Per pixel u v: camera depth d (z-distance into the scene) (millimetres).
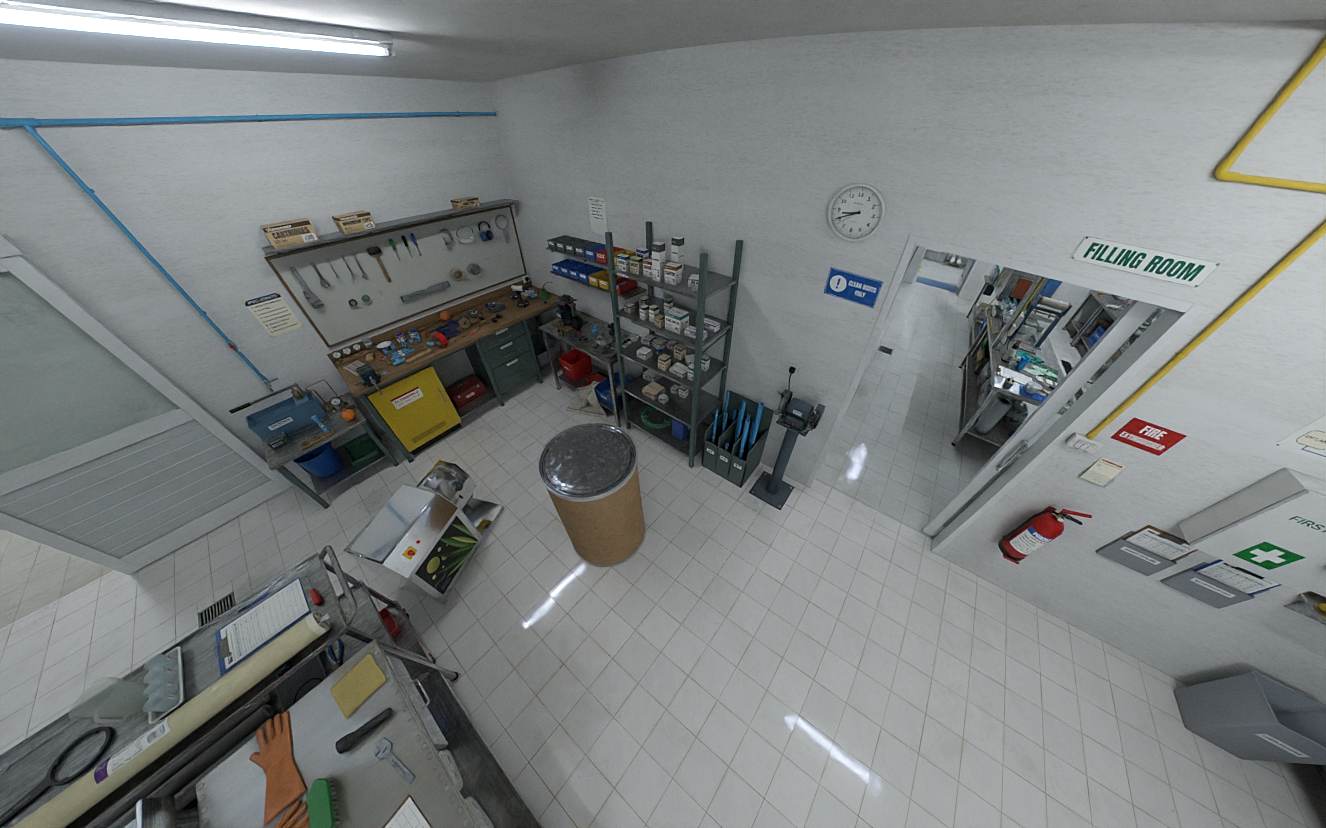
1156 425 1260
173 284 1704
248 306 2038
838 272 1821
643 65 1813
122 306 1601
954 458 3123
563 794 1390
